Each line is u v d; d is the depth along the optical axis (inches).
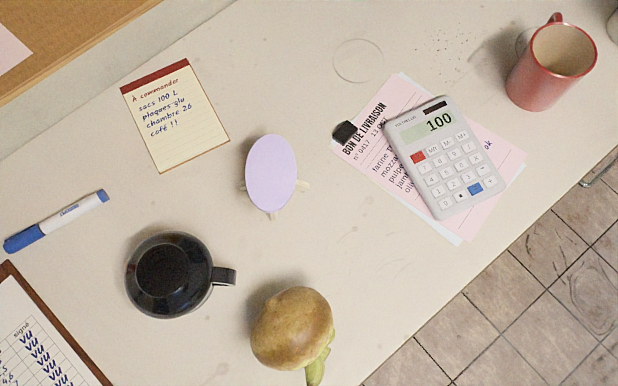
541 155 24.51
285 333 18.62
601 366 54.08
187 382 21.35
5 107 22.81
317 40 27.04
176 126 25.11
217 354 21.71
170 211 23.95
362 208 23.79
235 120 25.52
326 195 24.05
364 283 22.60
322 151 24.84
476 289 57.11
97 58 24.39
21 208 24.16
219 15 27.72
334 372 21.36
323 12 27.64
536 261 58.05
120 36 24.32
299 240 23.33
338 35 27.12
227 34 27.29
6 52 19.99
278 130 25.28
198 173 24.58
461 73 26.15
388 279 22.64
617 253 58.15
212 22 27.57
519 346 54.96
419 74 26.19
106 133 25.42
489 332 55.51
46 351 21.68
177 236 21.24
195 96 25.66
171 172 24.63
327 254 23.08
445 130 24.16
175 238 21.13
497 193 23.43
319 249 23.16
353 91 25.94
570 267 57.77
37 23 19.96
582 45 23.08
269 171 22.16
